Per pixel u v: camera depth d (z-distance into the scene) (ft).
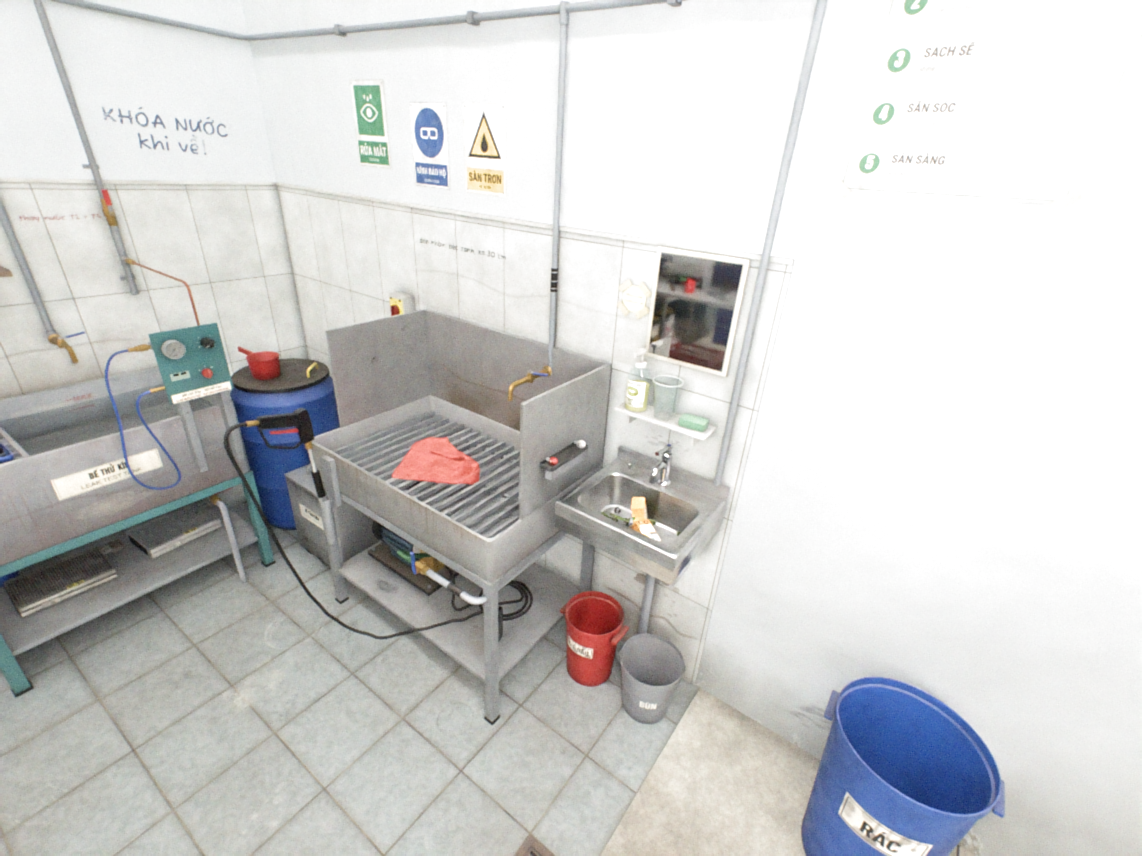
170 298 8.171
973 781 4.694
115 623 7.495
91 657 7.012
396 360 7.507
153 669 6.896
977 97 3.667
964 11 3.575
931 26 3.685
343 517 7.870
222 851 5.218
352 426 7.260
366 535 8.333
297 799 5.633
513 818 5.572
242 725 6.296
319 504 7.251
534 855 5.334
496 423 7.517
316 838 5.337
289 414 5.969
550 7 5.079
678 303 5.331
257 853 5.213
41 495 6.080
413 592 7.401
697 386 5.569
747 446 5.466
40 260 6.970
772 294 4.828
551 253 6.090
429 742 6.218
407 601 7.251
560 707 6.680
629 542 5.170
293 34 7.274
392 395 7.639
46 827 5.354
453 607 7.106
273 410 8.326
